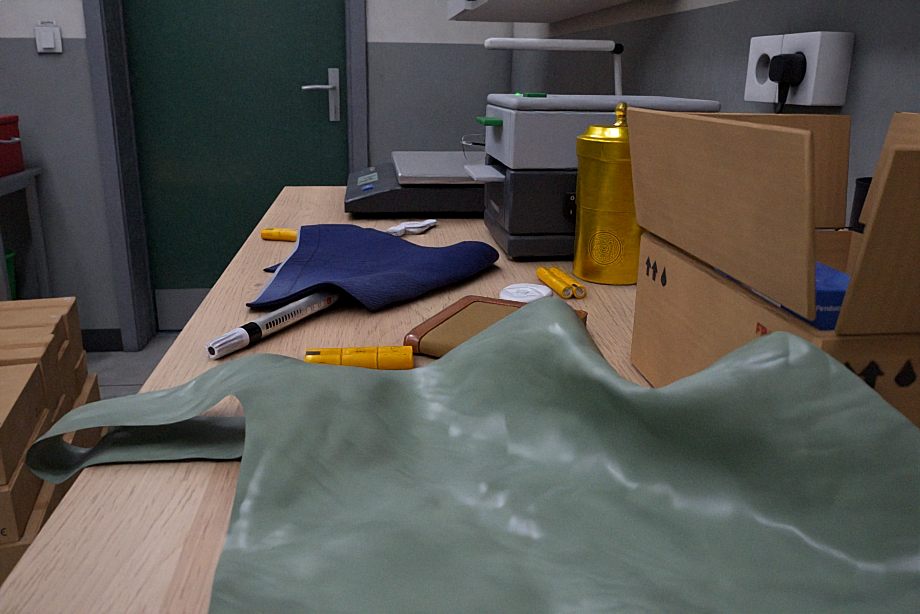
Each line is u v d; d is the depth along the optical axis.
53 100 2.697
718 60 1.171
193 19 2.863
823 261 0.497
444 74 2.829
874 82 0.808
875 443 0.279
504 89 2.871
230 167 3.042
